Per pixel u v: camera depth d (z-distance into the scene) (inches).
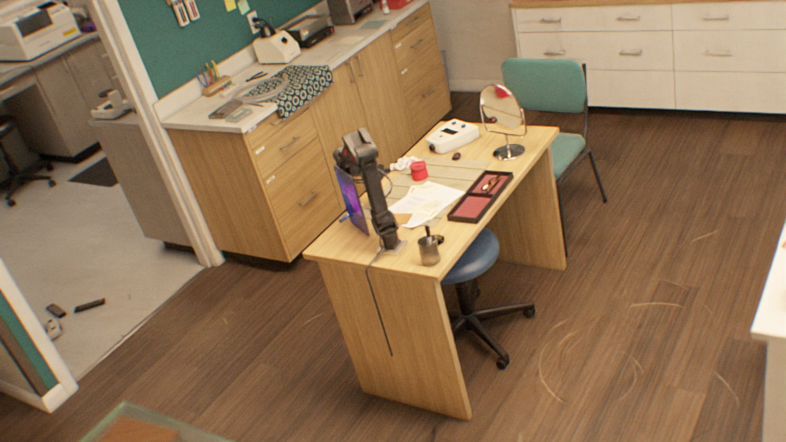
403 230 113.51
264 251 164.16
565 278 143.90
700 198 156.41
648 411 113.07
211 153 153.96
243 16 171.86
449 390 116.90
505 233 148.02
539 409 118.04
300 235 163.50
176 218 173.03
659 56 177.43
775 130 172.61
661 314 130.03
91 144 247.37
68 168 245.79
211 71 164.34
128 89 151.54
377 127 182.36
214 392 137.63
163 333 156.56
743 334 121.94
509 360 127.05
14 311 134.24
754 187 155.57
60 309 171.51
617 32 179.29
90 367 151.74
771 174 158.19
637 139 182.58
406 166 129.94
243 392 135.98
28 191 236.77
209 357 146.60
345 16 183.29
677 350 122.18
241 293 162.95
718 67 171.86
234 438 126.70
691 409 111.62
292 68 166.01
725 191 156.60
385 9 184.29
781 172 158.01
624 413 113.75
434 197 119.42
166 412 135.74
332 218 172.08
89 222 208.41
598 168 175.11
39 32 228.38
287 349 143.66
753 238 141.83
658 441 108.13
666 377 117.90
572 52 188.08
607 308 134.29
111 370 149.63
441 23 220.23
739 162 164.63
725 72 171.74
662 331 126.54
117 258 187.72
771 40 162.69
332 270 114.49
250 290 163.19
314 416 127.16
